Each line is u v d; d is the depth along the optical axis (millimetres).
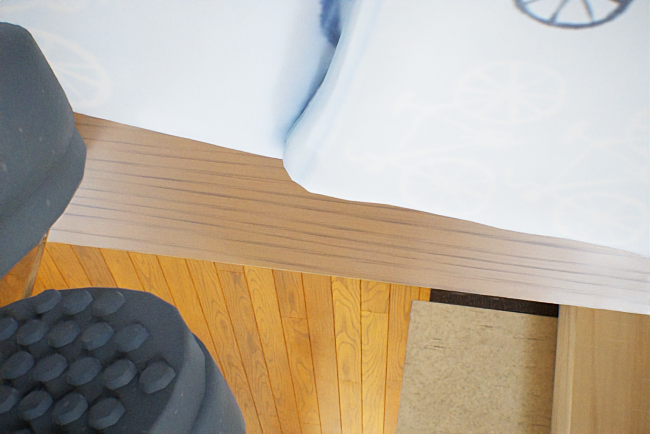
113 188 295
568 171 222
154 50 213
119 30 209
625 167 218
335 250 309
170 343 101
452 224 285
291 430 3431
